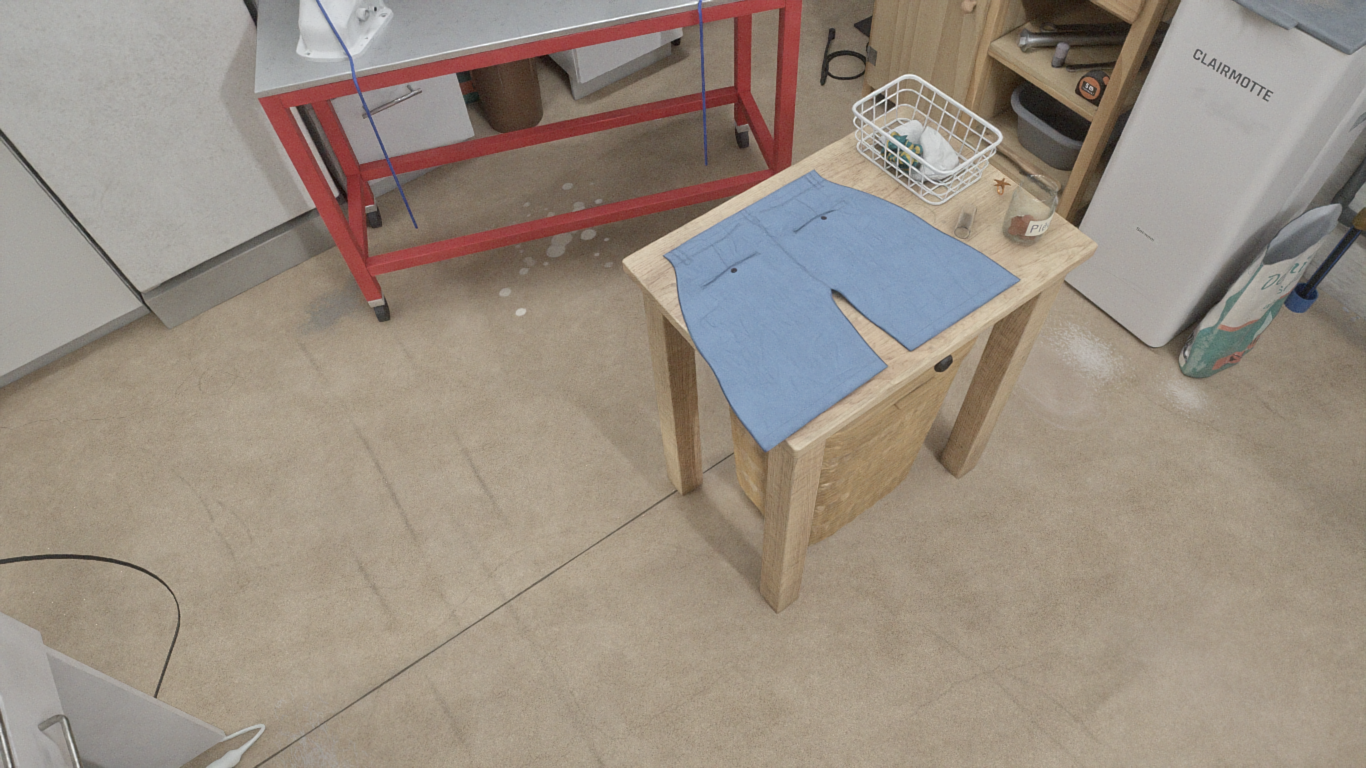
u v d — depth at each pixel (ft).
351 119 7.477
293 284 7.889
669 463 6.337
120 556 6.475
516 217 8.219
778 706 5.678
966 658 5.790
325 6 5.578
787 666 5.818
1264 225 6.242
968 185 4.799
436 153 7.748
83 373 7.443
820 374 4.154
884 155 4.908
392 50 5.739
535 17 5.864
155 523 6.615
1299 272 6.106
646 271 4.577
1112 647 5.781
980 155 4.557
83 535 6.584
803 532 5.073
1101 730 5.498
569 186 8.409
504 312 7.594
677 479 6.386
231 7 6.102
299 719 5.764
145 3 5.758
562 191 8.381
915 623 5.936
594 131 7.958
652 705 5.719
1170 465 6.496
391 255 7.095
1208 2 5.184
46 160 6.043
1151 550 6.139
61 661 4.294
